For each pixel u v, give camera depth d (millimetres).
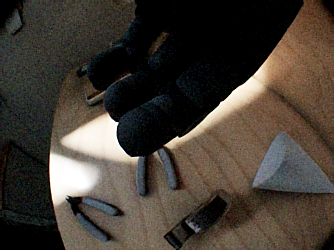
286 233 109
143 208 177
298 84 231
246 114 274
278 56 250
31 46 344
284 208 139
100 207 162
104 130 278
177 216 166
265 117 264
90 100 320
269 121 256
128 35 54
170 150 237
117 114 51
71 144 260
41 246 206
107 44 643
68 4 330
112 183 204
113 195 190
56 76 573
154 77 56
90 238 137
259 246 111
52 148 256
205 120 273
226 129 255
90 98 325
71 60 575
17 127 531
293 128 235
